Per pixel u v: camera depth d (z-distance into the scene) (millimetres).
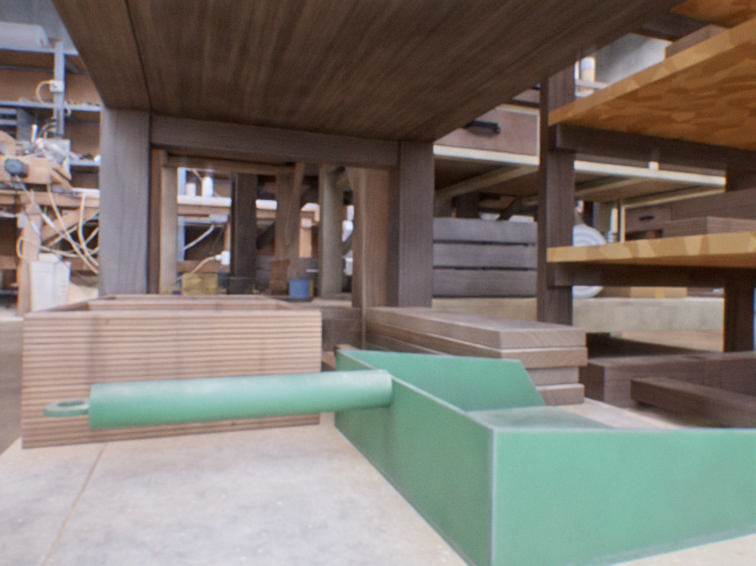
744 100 587
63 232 4774
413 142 858
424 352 611
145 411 249
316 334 410
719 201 613
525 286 1777
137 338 367
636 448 217
